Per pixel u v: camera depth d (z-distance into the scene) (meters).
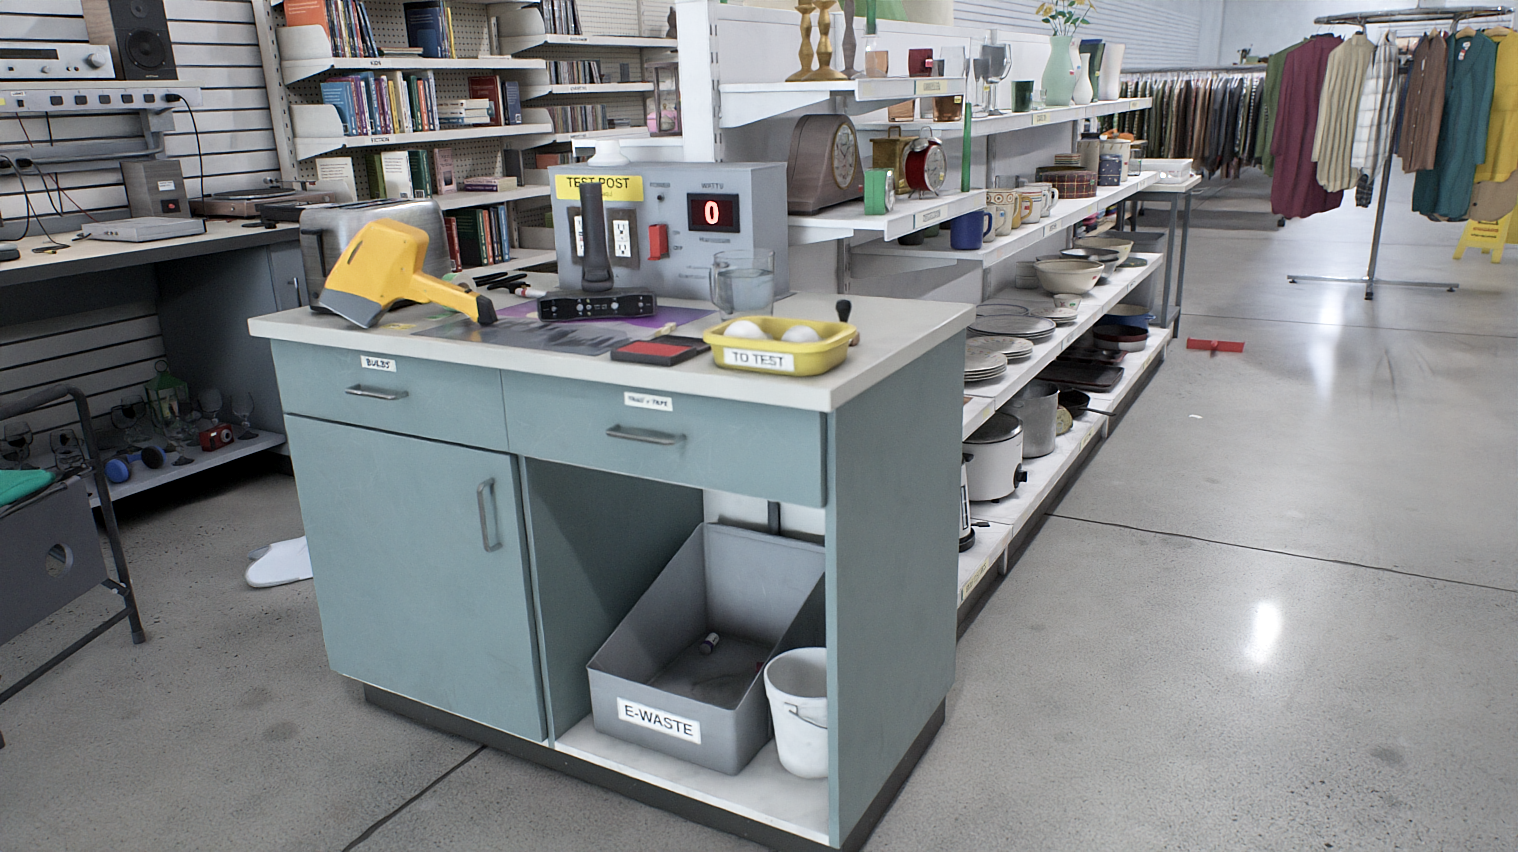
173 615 2.667
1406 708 2.113
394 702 2.207
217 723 2.194
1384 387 4.242
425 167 4.272
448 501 1.835
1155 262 4.458
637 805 1.900
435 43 4.274
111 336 3.599
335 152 4.233
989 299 3.764
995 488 2.797
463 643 1.929
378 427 1.872
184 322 3.651
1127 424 3.893
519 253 4.993
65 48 3.086
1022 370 2.831
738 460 1.498
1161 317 4.748
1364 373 4.446
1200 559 2.791
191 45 3.712
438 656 1.978
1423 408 3.965
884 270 2.658
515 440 1.710
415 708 2.176
